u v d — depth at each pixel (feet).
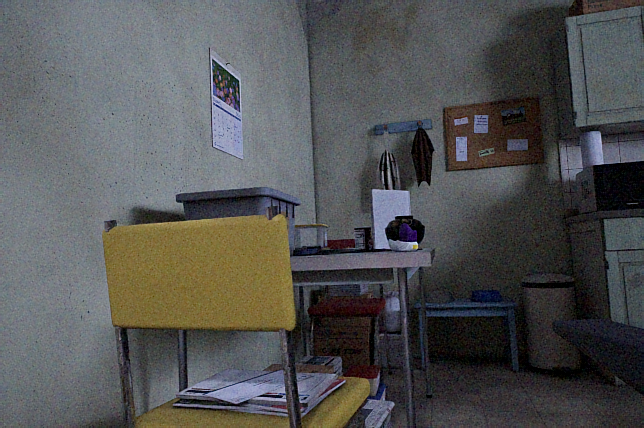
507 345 9.506
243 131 7.154
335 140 11.115
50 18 3.597
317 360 7.407
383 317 8.916
